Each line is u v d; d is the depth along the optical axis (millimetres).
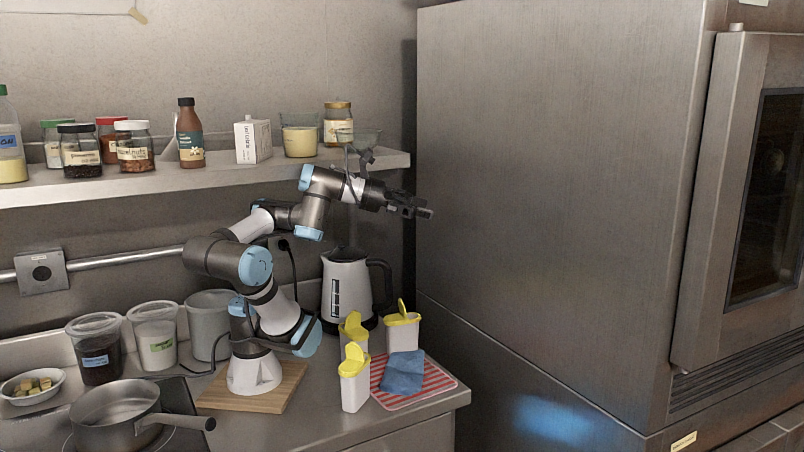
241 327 1216
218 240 1057
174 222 1501
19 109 1276
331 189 1193
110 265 1422
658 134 906
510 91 1205
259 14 1482
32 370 1325
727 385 1109
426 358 1428
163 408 1218
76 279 1416
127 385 1187
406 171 1821
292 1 1516
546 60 1100
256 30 1488
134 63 1366
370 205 1208
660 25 878
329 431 1143
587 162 1044
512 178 1238
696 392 1056
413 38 1720
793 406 1295
